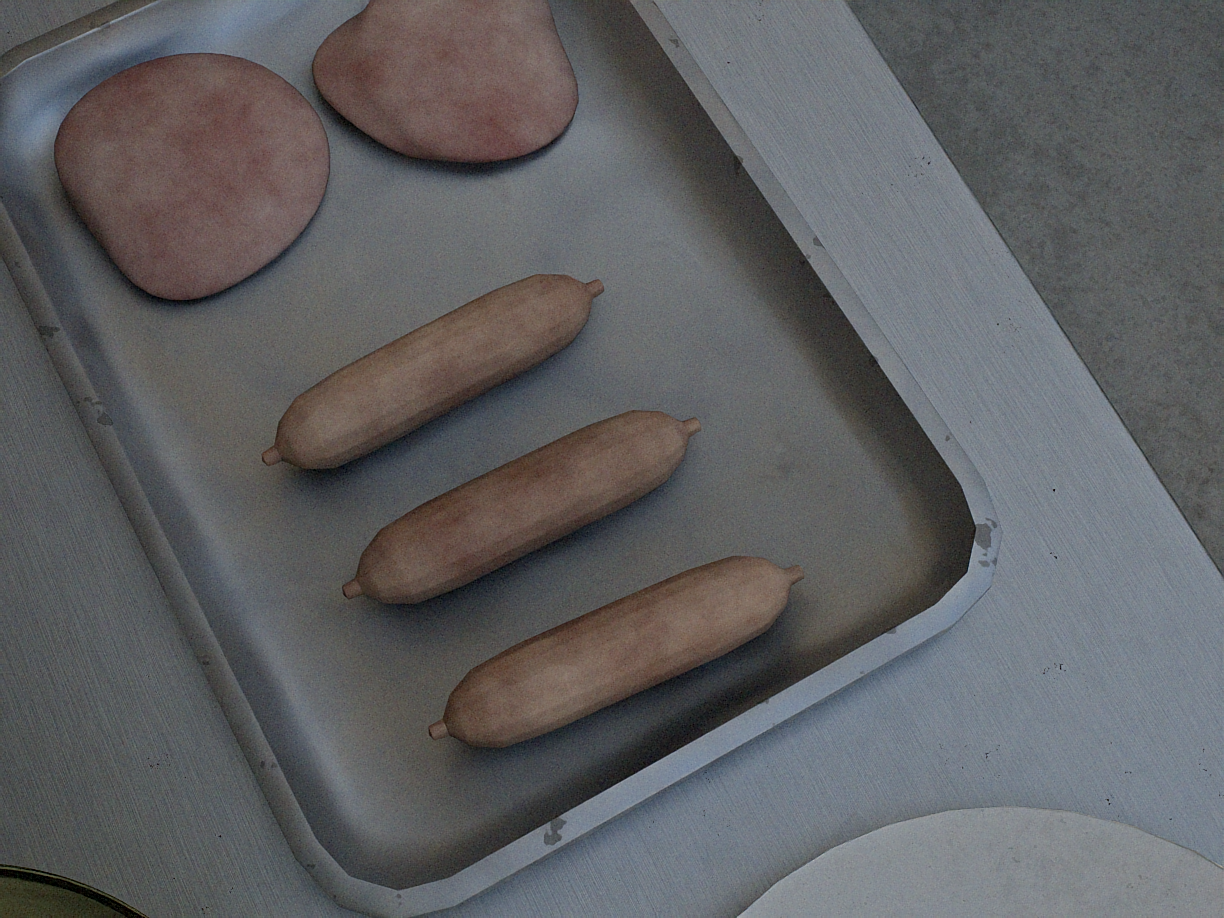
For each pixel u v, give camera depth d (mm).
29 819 549
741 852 547
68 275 614
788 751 559
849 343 592
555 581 577
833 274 596
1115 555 585
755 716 538
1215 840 549
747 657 568
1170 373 1578
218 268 610
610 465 561
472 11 642
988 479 595
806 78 655
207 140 617
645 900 542
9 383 606
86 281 617
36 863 544
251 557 579
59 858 545
